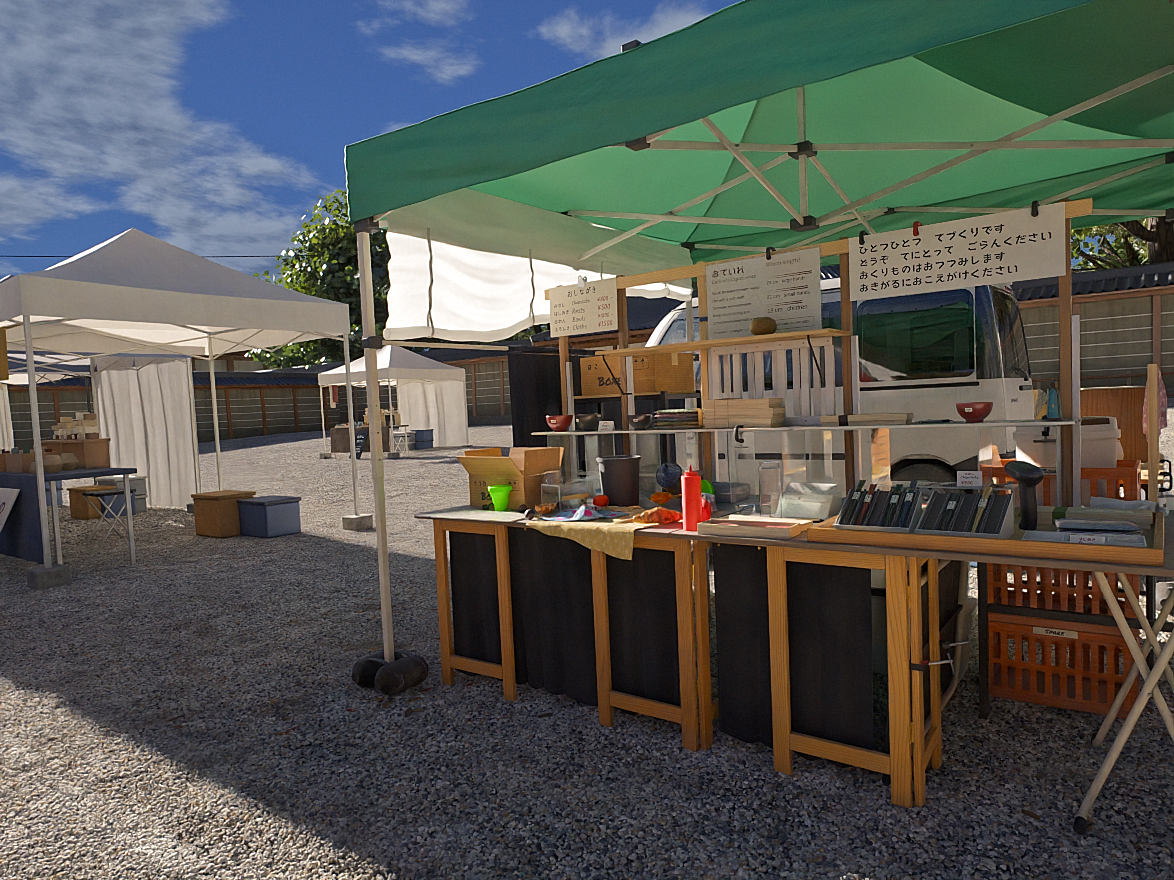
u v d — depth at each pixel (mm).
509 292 3315
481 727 2471
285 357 39913
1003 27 1509
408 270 2862
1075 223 3500
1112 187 3418
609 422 3022
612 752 2258
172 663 3297
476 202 3181
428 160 2499
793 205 4008
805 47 1744
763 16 1797
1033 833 1745
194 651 3435
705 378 2957
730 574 2185
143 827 1956
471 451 3045
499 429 24995
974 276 2351
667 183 3684
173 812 2021
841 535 1902
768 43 1795
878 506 2027
